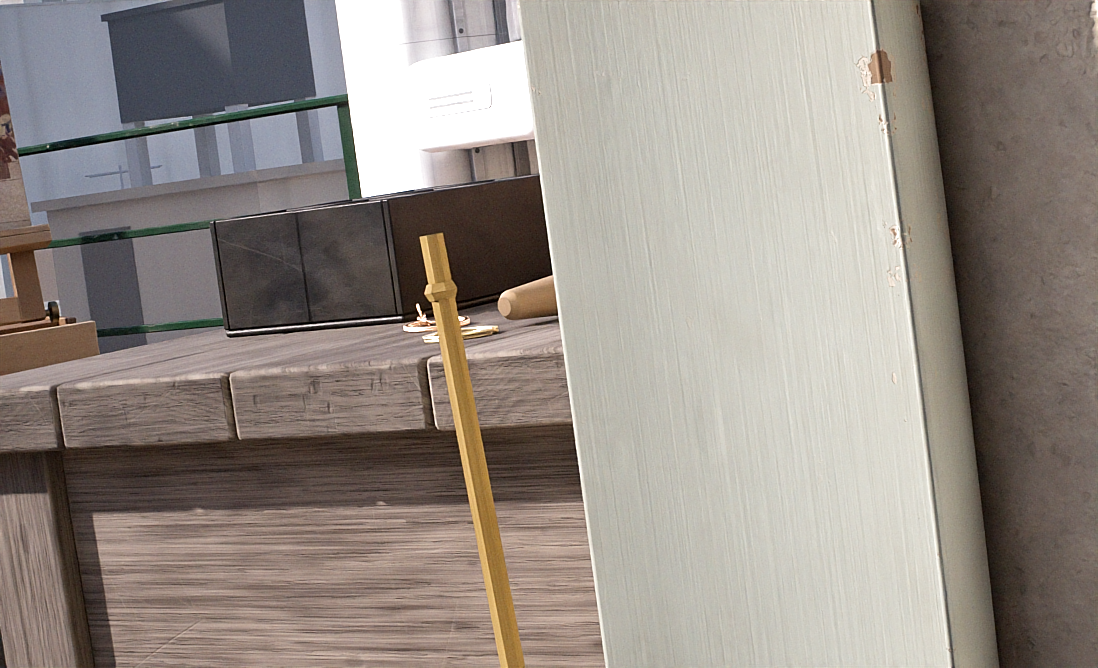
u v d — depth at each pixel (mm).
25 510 1120
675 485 604
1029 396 576
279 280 1203
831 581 583
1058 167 563
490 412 938
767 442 587
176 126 4027
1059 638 580
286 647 1055
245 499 1055
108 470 1100
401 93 2403
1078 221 562
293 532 1043
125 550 1101
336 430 982
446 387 948
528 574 976
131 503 1095
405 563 1011
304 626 1047
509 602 852
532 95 611
